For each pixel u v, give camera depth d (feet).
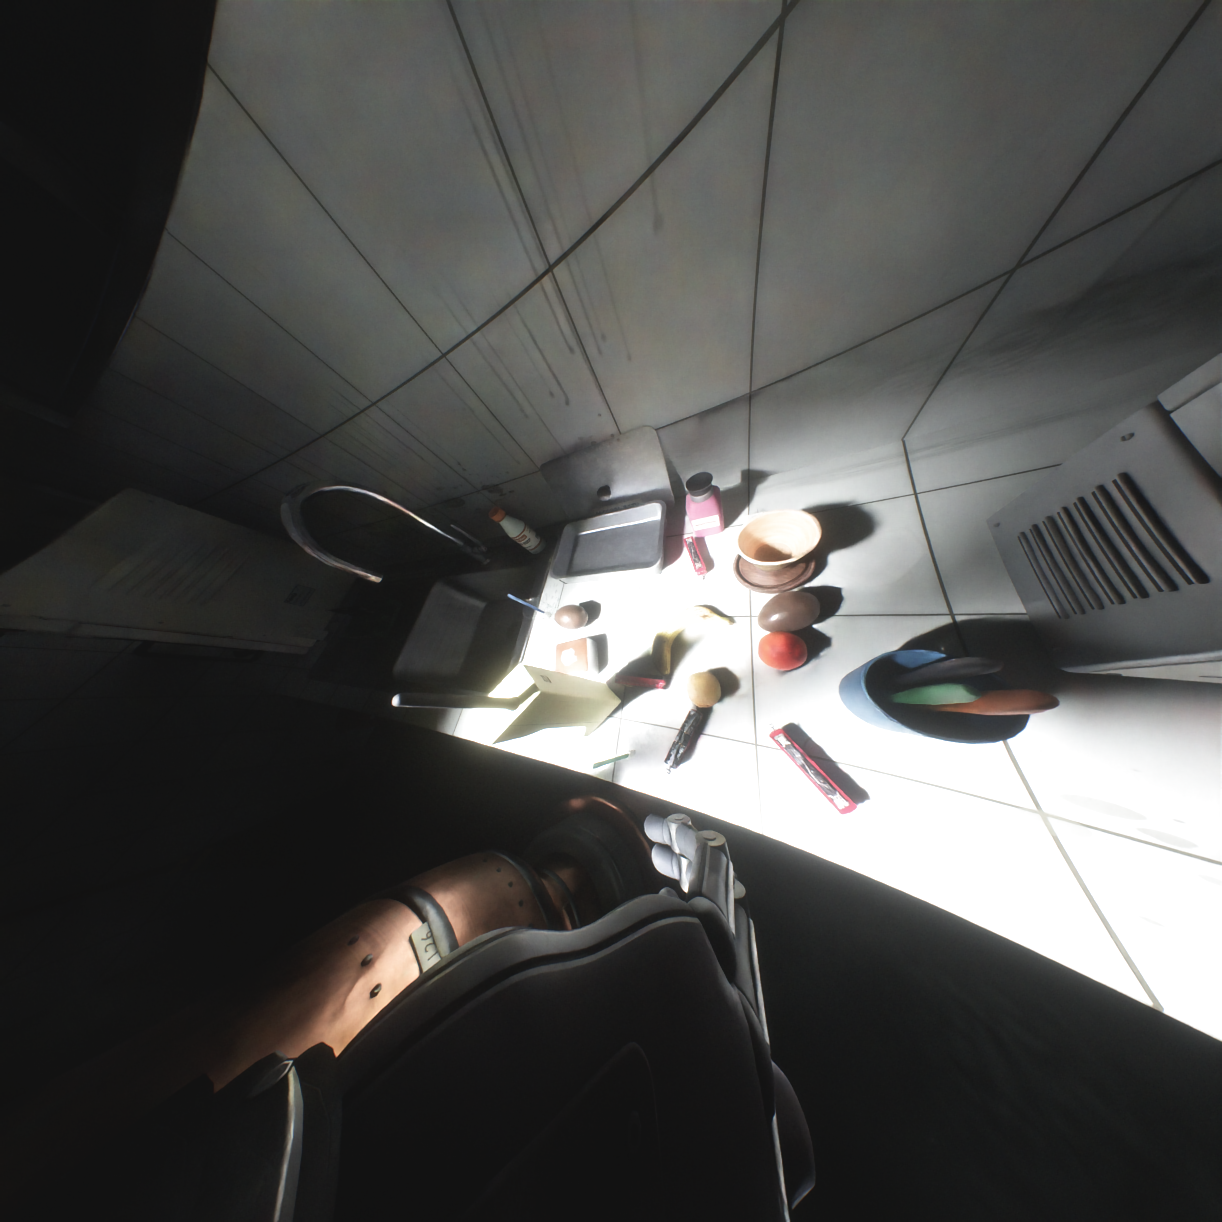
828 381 1.239
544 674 1.077
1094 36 0.781
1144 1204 2.136
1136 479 0.787
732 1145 0.205
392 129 0.922
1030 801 0.888
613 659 1.636
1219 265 1.032
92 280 1.574
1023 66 0.793
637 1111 0.185
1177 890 0.799
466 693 2.060
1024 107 0.823
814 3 0.746
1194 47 0.802
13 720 4.216
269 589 3.196
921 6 0.749
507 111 0.861
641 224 0.949
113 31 1.038
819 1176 2.476
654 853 0.467
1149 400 1.159
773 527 1.277
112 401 2.061
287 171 1.032
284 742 5.731
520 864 1.473
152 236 1.345
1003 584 1.077
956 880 0.885
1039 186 0.897
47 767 4.351
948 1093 2.360
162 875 4.974
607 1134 0.178
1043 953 0.822
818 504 1.474
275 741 5.645
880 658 0.867
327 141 0.967
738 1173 0.204
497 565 2.575
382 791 5.854
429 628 2.898
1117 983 0.788
